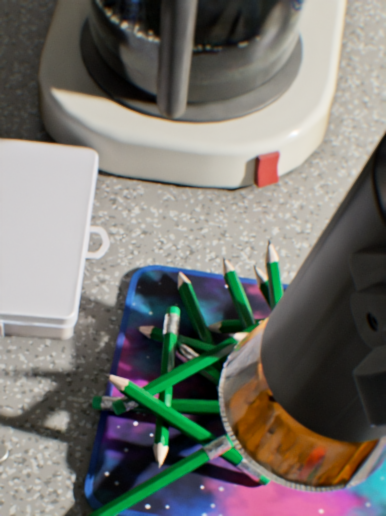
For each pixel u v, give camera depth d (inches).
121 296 31.34
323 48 34.33
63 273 30.61
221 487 28.29
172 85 29.85
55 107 33.08
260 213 32.95
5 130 34.37
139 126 32.55
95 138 32.69
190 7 28.45
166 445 27.97
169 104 30.26
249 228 32.66
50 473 28.52
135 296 31.19
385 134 14.77
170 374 28.53
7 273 30.56
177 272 31.65
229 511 27.96
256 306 31.12
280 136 32.54
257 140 32.41
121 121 32.64
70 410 29.46
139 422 29.18
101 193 33.20
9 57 35.94
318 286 16.38
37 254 30.91
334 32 34.71
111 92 33.04
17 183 32.18
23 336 30.59
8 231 31.29
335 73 33.98
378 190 14.50
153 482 27.65
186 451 28.78
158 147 32.45
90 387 29.83
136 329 30.64
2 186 32.11
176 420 28.03
